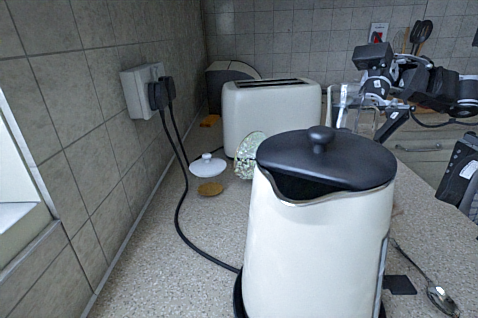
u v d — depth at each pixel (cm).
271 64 141.9
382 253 21.6
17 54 24.2
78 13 33.2
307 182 31.9
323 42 136.5
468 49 137.3
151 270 38.6
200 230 46.0
